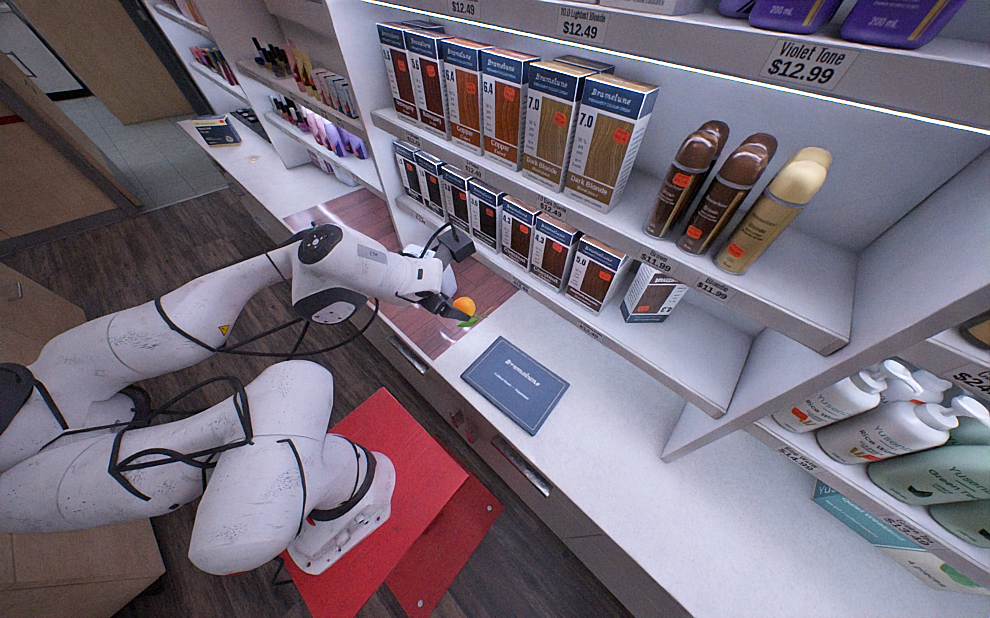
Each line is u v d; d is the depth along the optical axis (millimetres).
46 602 806
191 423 368
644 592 755
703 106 461
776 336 521
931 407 351
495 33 616
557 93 408
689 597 534
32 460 350
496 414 729
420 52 532
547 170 491
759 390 452
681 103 477
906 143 356
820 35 255
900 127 352
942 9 202
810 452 451
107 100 3480
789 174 304
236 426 368
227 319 483
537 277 679
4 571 726
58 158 2101
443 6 423
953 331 293
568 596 1146
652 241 431
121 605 993
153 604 1075
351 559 576
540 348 860
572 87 390
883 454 392
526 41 583
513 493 1357
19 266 2085
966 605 547
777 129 421
